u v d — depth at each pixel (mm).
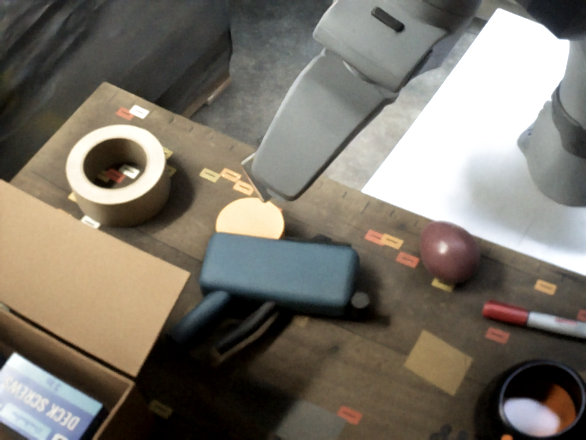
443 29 530
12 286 699
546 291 819
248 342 796
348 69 581
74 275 699
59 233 726
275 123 516
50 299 688
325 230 900
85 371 682
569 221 1010
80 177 907
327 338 797
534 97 1177
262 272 816
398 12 524
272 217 875
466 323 799
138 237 900
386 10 521
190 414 733
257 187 632
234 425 723
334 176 2028
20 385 666
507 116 1154
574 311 796
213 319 795
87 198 884
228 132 2149
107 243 714
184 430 719
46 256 713
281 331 805
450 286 835
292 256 829
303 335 801
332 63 558
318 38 506
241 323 814
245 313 823
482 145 1117
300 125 512
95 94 1069
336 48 501
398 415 724
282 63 2331
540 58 1236
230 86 2272
